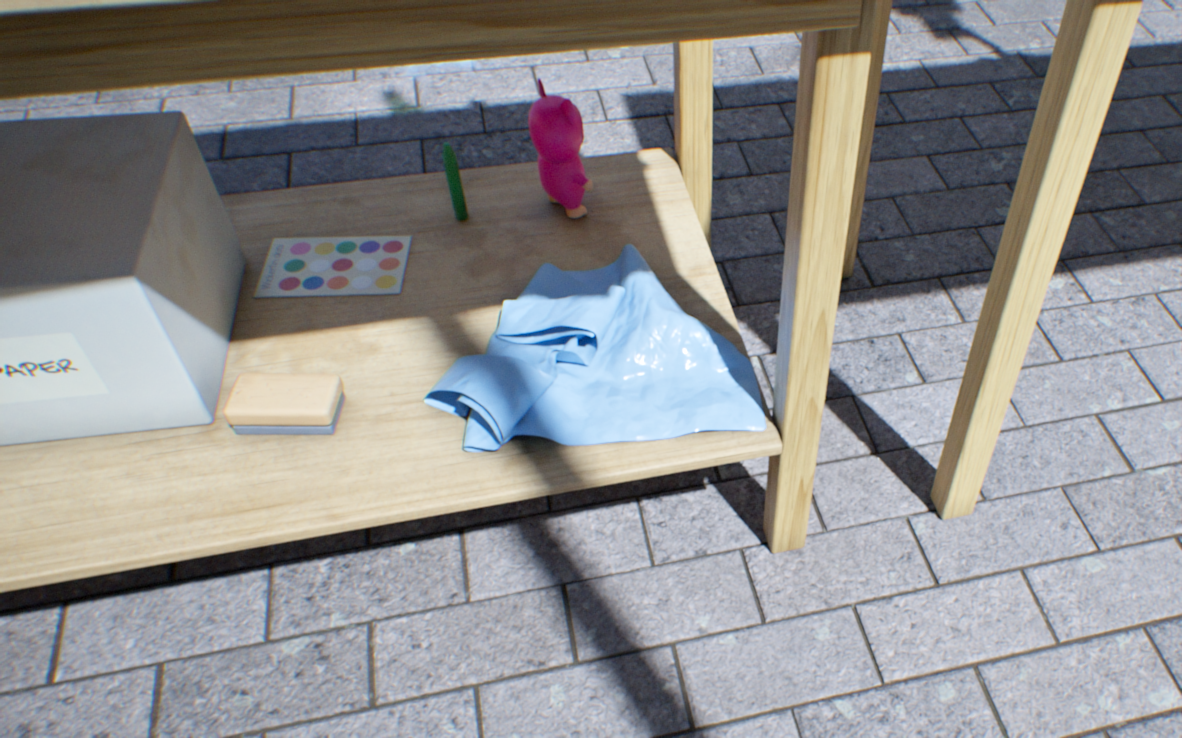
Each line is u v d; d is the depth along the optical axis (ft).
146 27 1.786
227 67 1.873
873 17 2.219
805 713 3.318
